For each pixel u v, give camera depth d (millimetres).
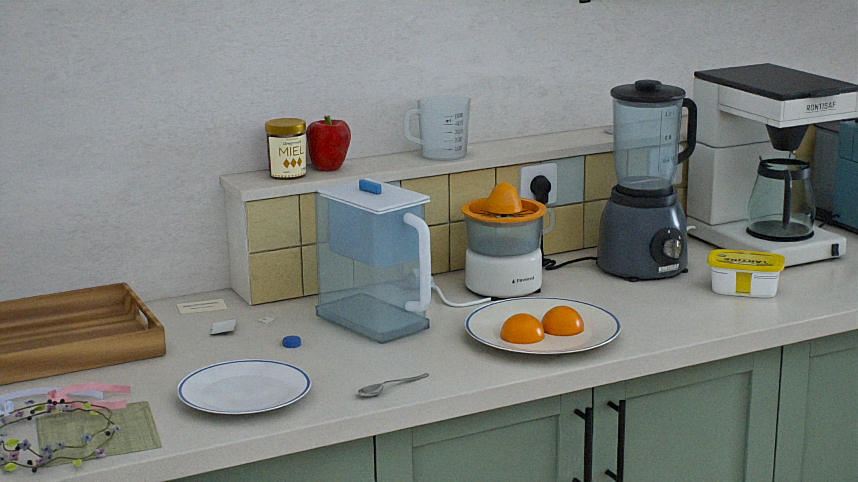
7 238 2398
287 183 2474
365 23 2587
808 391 2551
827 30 3083
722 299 2511
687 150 2652
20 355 2174
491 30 2708
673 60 2919
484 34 2704
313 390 2143
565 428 2311
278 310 2484
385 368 2223
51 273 2449
